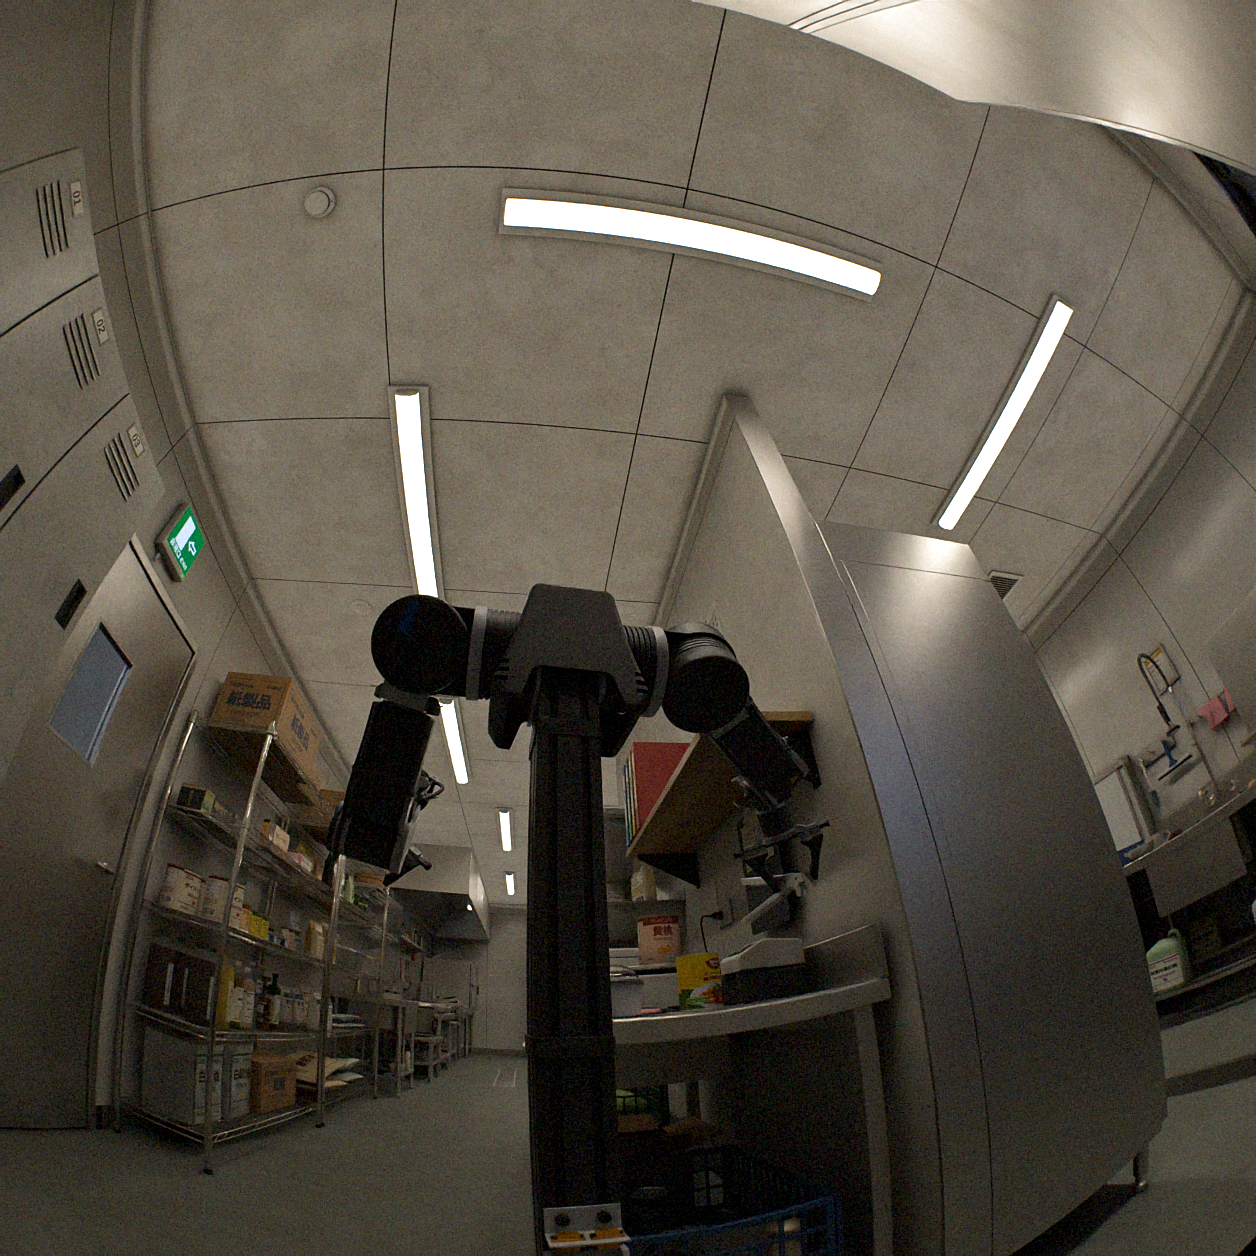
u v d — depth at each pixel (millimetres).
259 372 1593
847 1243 478
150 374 1340
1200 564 1652
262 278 1331
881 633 1131
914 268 1411
